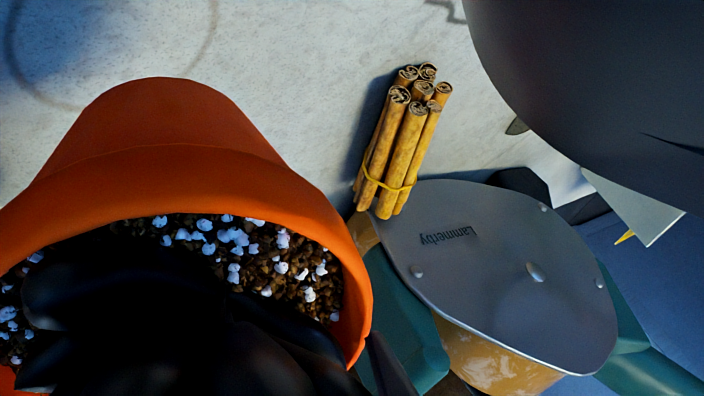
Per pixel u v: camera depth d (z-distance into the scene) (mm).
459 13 294
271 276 134
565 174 567
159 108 139
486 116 393
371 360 110
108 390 87
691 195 63
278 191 117
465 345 375
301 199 120
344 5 250
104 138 127
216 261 126
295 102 283
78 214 103
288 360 101
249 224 122
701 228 4558
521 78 65
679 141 55
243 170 116
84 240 117
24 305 101
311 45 258
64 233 103
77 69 208
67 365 115
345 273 139
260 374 93
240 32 233
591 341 380
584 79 54
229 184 111
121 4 198
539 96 64
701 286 4203
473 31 73
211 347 102
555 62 55
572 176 582
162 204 105
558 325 375
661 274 4166
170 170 110
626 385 423
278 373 94
